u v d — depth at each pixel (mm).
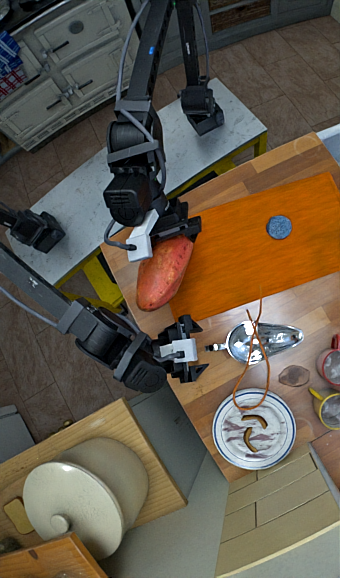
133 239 467
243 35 1807
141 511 747
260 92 1803
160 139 457
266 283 801
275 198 819
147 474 756
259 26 1777
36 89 1310
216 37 1741
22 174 1761
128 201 438
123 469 649
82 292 1698
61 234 905
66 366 1665
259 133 966
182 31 599
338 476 767
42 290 470
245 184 826
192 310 796
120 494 585
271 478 676
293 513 493
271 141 1772
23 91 1289
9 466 751
